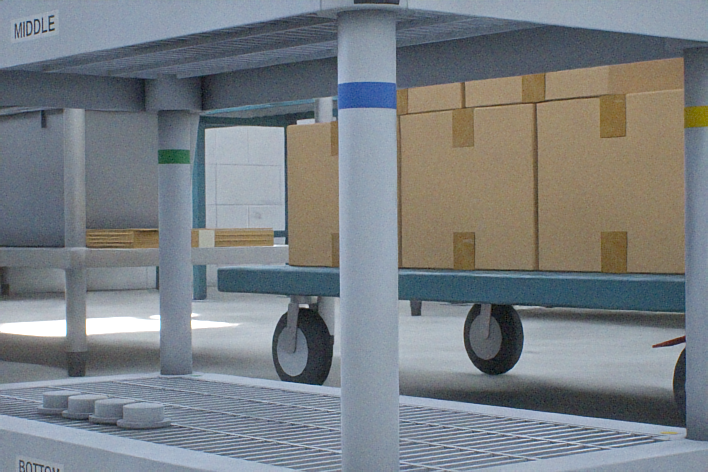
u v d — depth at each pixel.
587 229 2.261
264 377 3.020
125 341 4.026
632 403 2.523
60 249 3.152
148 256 3.160
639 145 2.183
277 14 1.123
